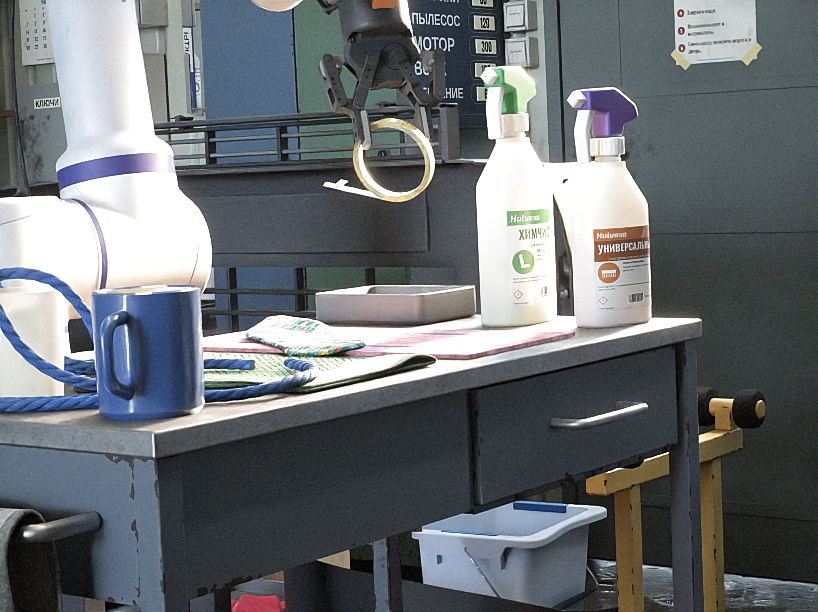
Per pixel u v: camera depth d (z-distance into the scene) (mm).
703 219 4190
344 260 2876
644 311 1849
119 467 1265
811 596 4036
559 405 1667
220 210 3018
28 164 5496
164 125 2993
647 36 4235
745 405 2389
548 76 4405
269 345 1748
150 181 2320
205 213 3040
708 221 4179
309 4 4231
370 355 1649
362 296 1968
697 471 1879
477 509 1575
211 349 1760
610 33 4291
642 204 1842
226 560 1309
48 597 1276
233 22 4383
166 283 2333
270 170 2849
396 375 1495
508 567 3247
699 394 2438
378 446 1453
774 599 4025
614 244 1814
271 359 1600
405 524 1484
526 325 1887
